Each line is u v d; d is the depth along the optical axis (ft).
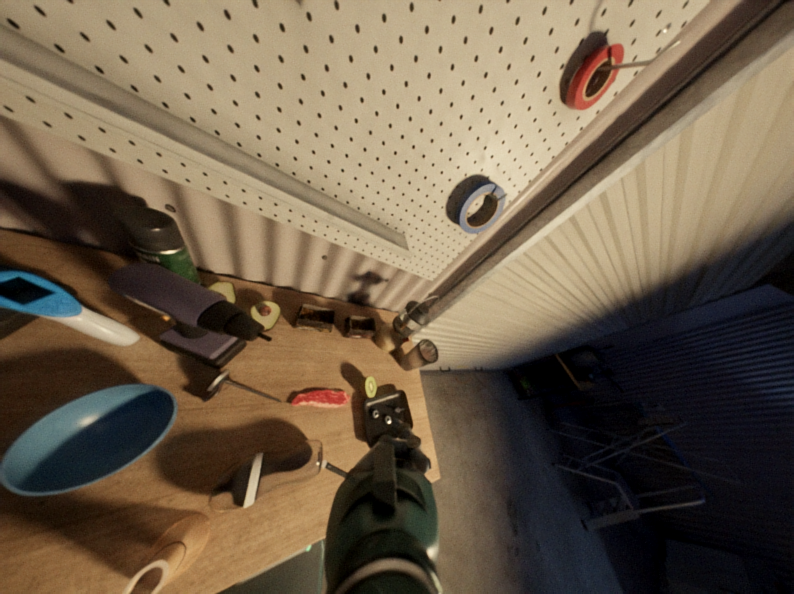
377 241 1.132
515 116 0.972
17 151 0.859
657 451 9.520
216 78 0.716
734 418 8.089
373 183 1.123
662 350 10.011
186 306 0.783
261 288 1.696
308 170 1.012
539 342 5.361
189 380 1.113
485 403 6.823
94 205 1.048
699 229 2.066
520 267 2.043
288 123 0.850
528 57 0.809
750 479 7.582
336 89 0.791
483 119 0.960
